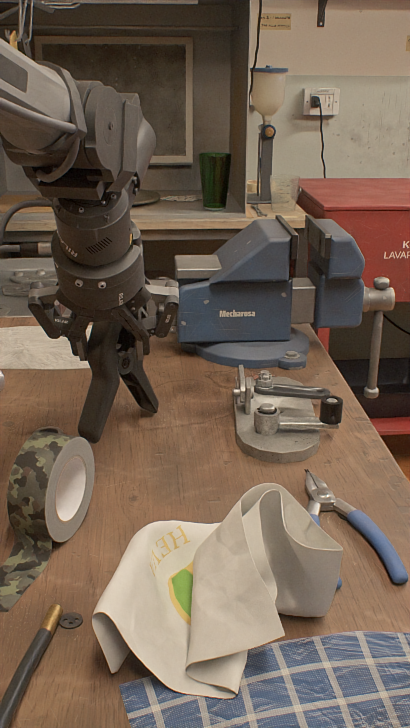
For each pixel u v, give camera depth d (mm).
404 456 2659
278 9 2466
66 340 1069
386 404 2478
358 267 963
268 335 1004
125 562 516
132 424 833
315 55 2526
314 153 2642
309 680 493
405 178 2613
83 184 566
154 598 526
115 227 601
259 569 498
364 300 1025
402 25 2513
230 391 916
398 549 627
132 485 716
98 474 735
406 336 2917
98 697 481
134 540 540
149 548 546
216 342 1009
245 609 485
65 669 502
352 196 2276
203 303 981
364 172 2679
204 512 675
